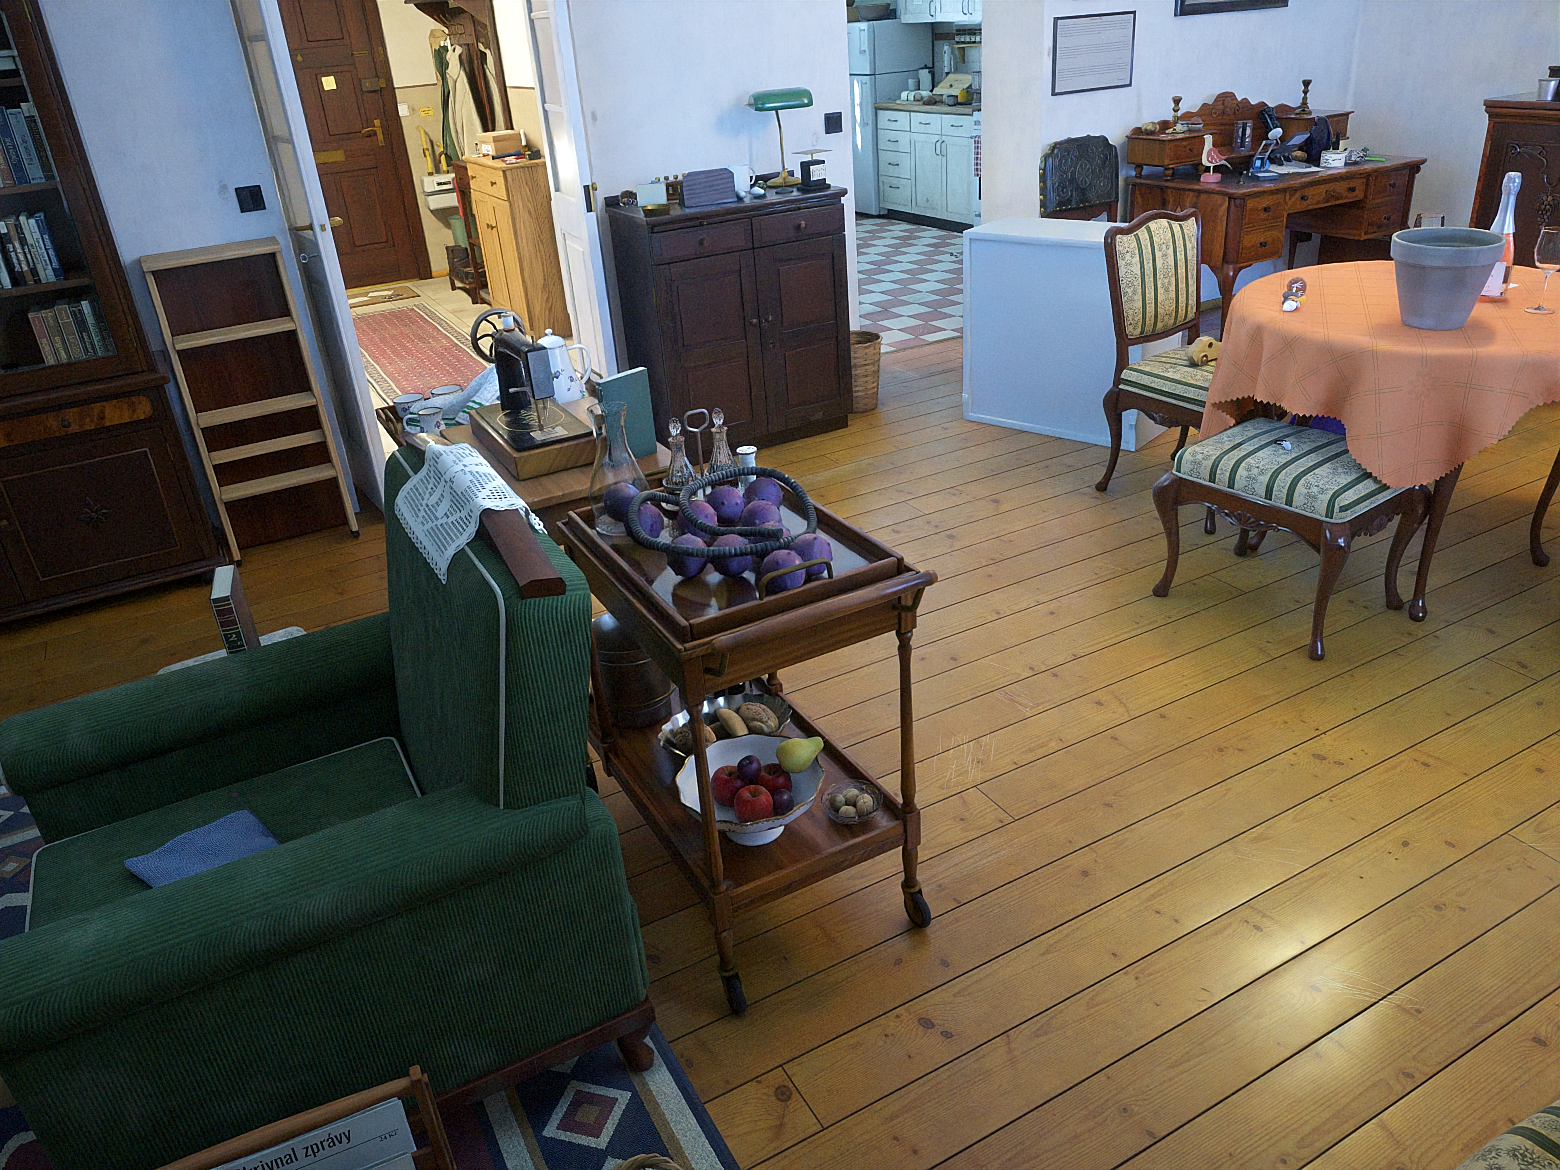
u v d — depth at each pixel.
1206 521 3.603
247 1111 1.542
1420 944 2.040
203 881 1.464
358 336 6.801
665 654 1.773
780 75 4.440
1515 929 2.054
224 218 3.713
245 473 3.955
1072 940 2.112
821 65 4.506
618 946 1.754
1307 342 2.841
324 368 4.331
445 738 1.706
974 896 2.234
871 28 8.540
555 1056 1.763
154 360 3.611
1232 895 2.185
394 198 7.974
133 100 3.476
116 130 3.483
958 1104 1.816
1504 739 2.556
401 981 1.585
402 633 1.913
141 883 1.737
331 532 4.122
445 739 1.707
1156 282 3.698
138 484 3.551
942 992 2.024
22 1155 1.833
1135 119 5.352
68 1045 1.383
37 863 1.815
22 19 3.032
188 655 3.355
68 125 3.168
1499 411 2.627
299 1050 1.546
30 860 2.523
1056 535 3.674
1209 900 2.178
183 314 3.723
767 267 4.247
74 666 3.343
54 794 1.871
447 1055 1.673
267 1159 1.492
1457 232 2.836
